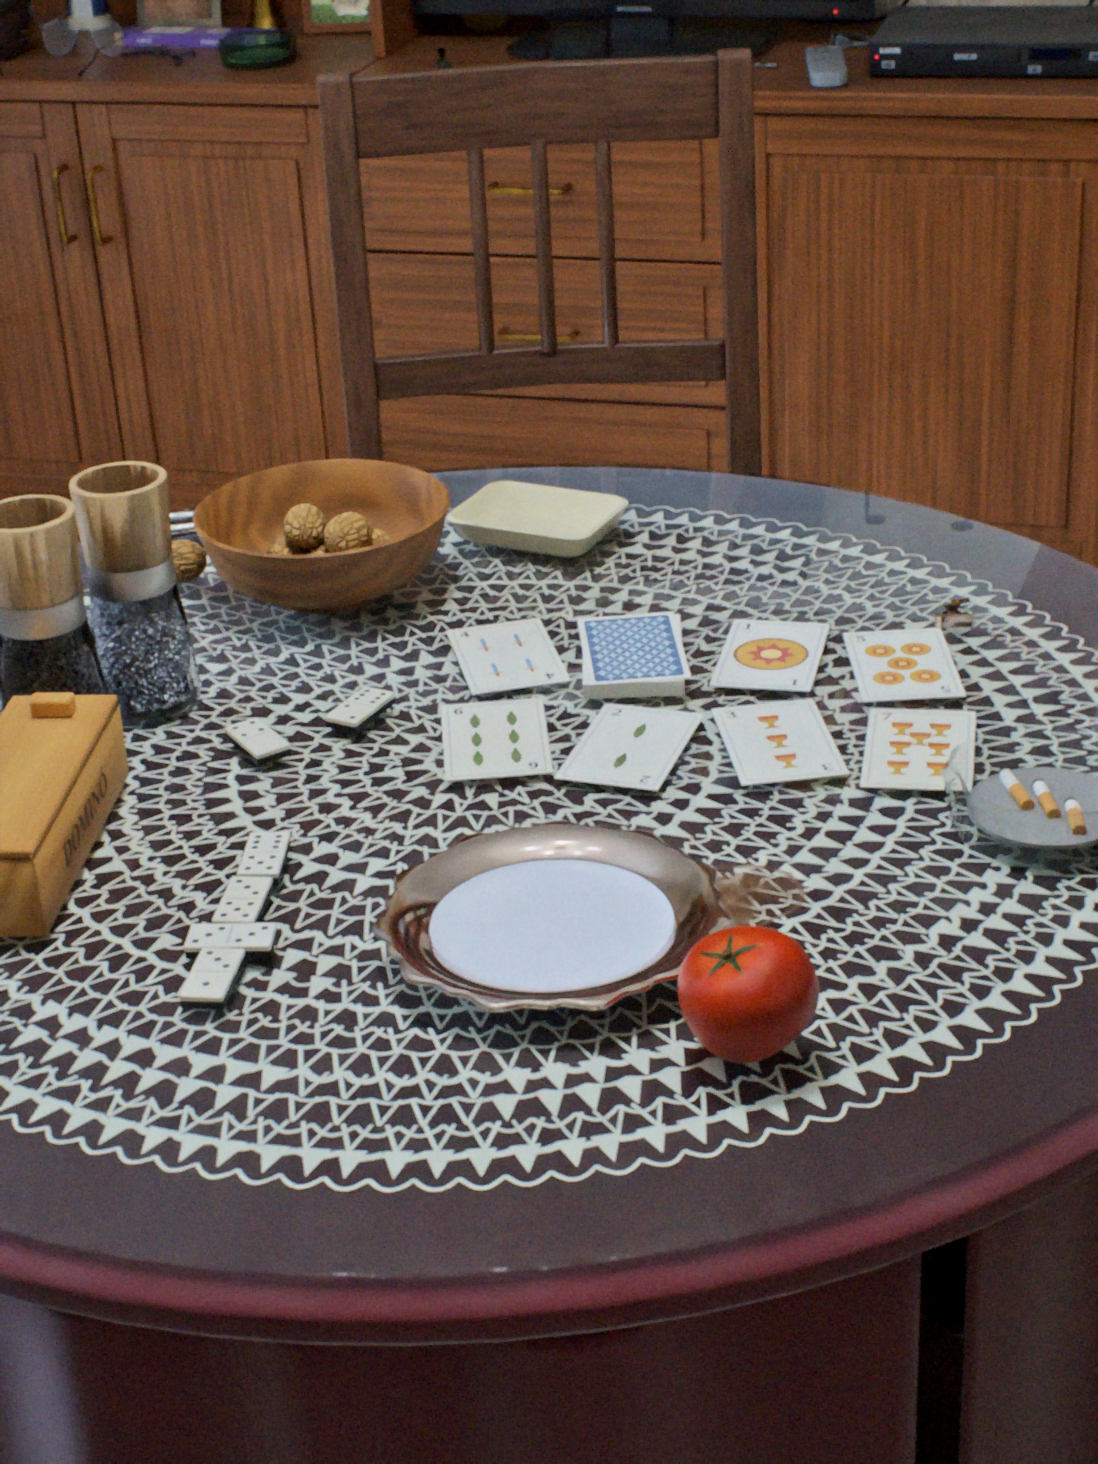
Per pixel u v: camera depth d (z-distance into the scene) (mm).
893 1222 1006
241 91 3179
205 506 1594
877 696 1421
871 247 3035
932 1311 1995
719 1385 1053
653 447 3245
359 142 2229
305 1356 1005
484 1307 974
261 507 1639
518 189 3099
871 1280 1041
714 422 3206
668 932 1187
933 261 3019
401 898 1212
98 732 1323
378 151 2235
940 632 1495
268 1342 1012
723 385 3178
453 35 3384
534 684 1460
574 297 3180
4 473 3587
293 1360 1008
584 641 1487
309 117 3180
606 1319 978
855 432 3155
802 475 3205
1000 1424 1121
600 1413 1010
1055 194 2936
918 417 3119
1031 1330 1115
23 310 3449
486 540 1646
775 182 3039
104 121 3272
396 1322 974
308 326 3324
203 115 3224
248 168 3242
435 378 2320
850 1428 1081
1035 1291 1106
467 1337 977
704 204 3072
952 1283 1980
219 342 3378
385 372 2312
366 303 2276
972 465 3127
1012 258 2988
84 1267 1008
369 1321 975
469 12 3278
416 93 2215
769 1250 994
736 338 2290
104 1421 1052
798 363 3135
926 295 3042
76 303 3416
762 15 3146
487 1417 1037
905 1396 1076
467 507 1672
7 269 3426
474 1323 973
